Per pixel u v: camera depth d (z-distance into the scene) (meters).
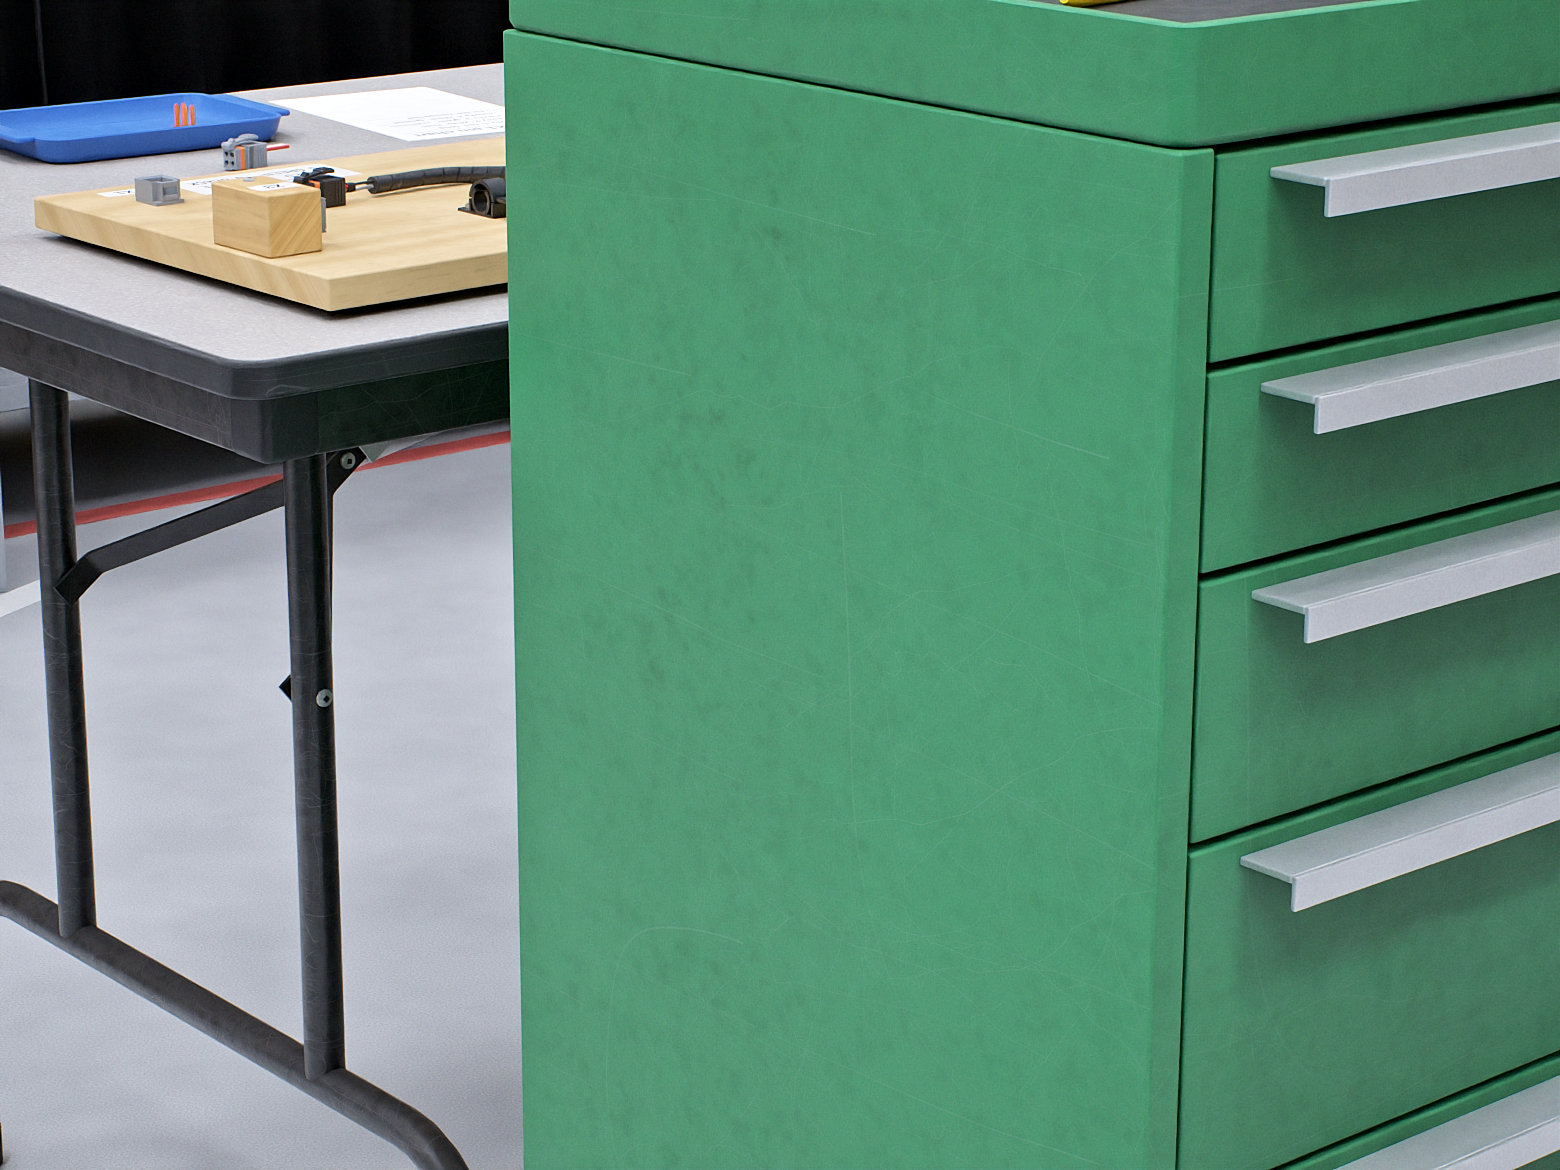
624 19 1.685
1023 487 1.532
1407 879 1.631
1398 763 1.608
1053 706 1.543
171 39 4.891
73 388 1.968
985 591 1.563
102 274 1.978
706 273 1.673
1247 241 1.466
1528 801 1.622
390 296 1.882
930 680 1.602
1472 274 1.565
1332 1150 1.643
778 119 1.613
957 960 1.623
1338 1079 1.631
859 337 1.597
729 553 1.698
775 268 1.633
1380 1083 1.652
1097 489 1.498
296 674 2.108
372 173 2.151
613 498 1.761
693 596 1.726
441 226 1.991
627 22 1.684
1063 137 1.475
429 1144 2.101
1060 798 1.550
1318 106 1.473
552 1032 1.889
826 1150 1.724
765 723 1.700
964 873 1.609
